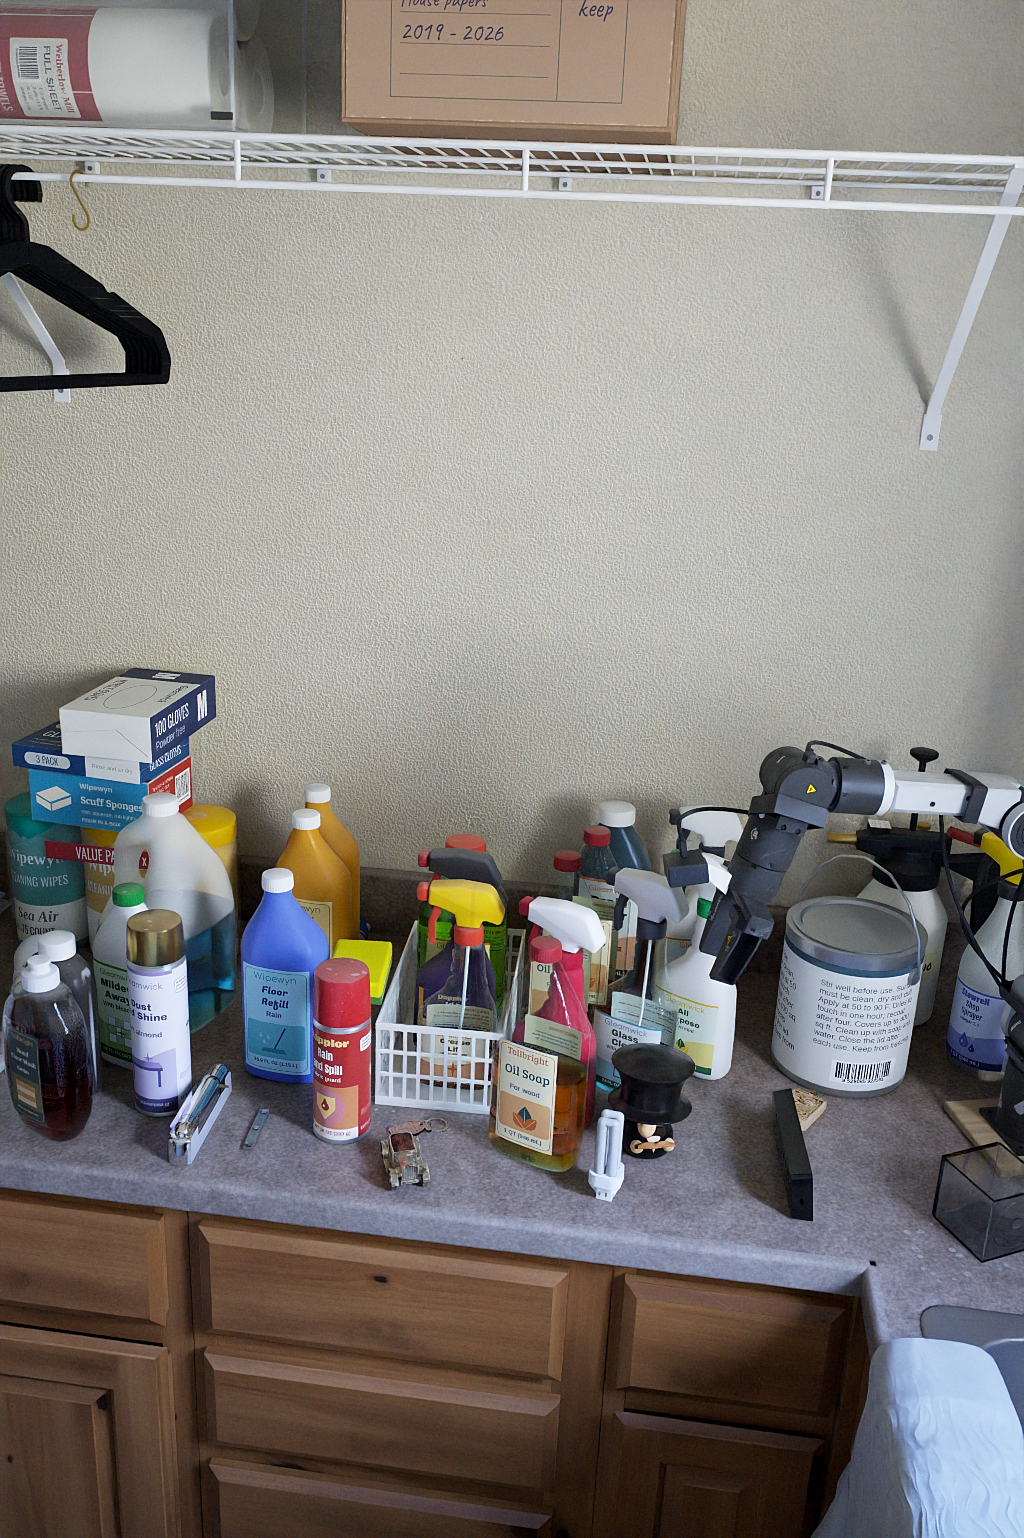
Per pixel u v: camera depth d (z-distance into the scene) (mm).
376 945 1591
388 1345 1448
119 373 1641
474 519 1775
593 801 1883
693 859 1380
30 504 1853
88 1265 1469
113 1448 1564
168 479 1814
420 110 1249
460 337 1701
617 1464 1462
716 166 1454
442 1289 1413
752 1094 1613
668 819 1738
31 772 1757
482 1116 1546
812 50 1543
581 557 1772
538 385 1707
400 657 1852
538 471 1743
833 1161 1492
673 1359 1402
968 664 1749
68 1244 1463
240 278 1714
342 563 1820
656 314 1660
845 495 1700
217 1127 1504
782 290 1631
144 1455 1551
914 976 1571
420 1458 1494
